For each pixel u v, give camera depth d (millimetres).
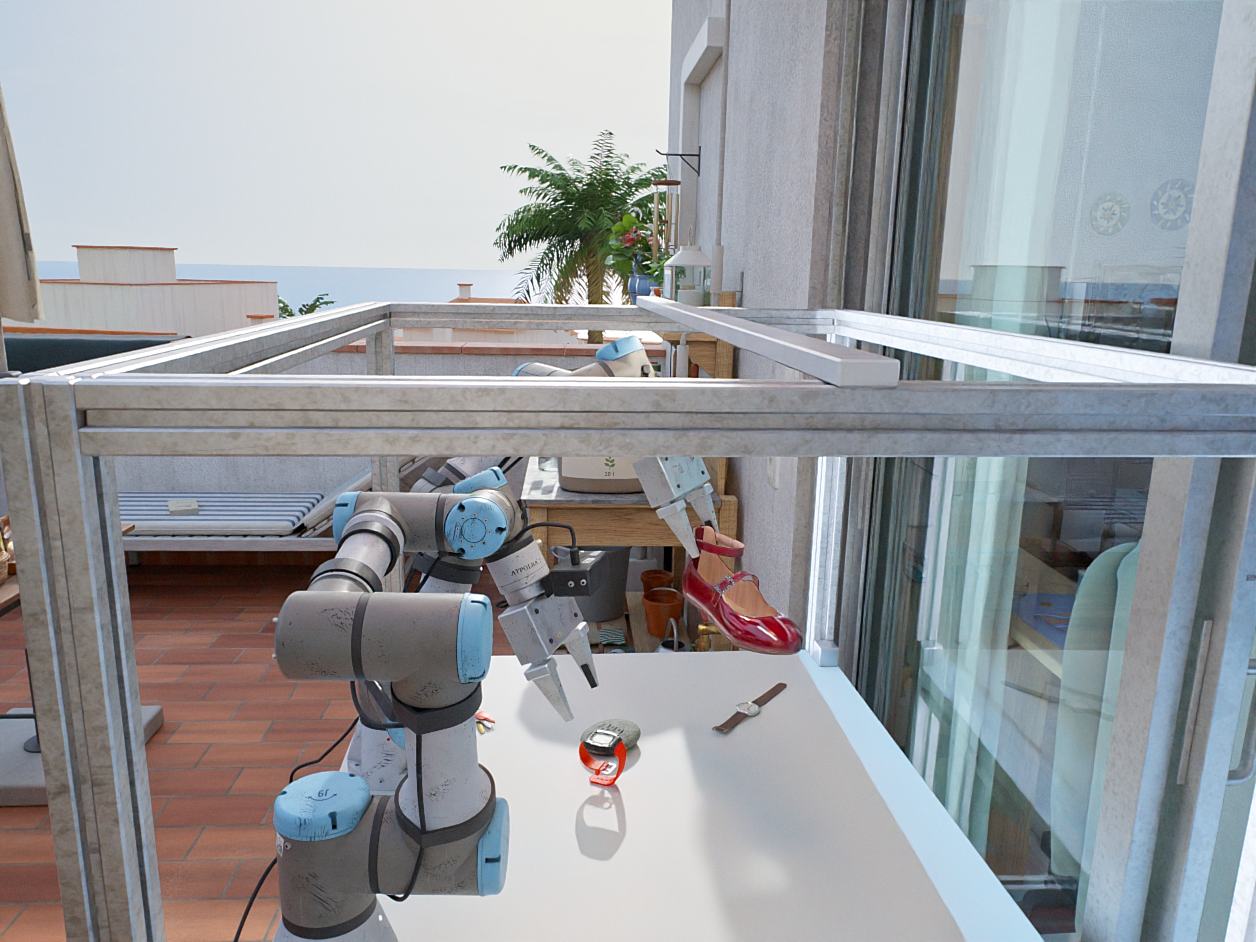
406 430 497
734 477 2468
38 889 2088
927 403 521
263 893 2090
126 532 2361
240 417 495
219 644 3436
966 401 523
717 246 2135
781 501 1920
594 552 1063
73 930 544
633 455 512
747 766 1325
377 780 1241
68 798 525
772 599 1999
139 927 554
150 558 4300
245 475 4251
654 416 516
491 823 858
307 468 4261
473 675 759
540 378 528
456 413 505
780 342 636
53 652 505
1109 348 853
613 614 3119
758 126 2180
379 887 850
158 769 2587
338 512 947
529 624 1020
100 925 555
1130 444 538
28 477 483
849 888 1067
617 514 2312
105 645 512
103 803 528
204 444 487
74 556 494
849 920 1015
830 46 1618
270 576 4186
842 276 1681
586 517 2309
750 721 1458
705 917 1015
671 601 3048
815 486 1767
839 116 1617
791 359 606
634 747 1371
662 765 1323
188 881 2125
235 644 3439
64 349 4040
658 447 511
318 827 834
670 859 1113
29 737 2619
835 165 1640
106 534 518
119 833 533
